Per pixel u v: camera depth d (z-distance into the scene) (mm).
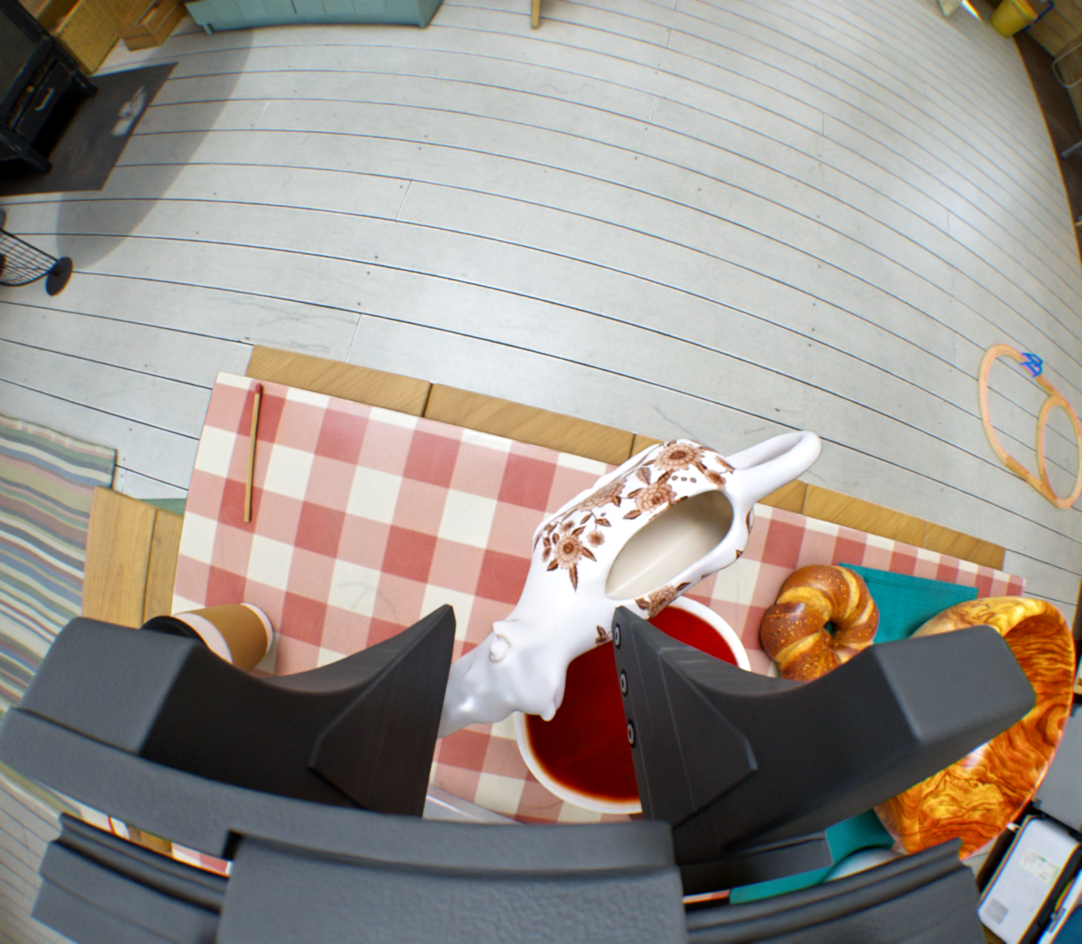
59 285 973
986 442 1197
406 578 317
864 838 337
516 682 123
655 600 154
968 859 1171
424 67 1089
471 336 1079
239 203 1038
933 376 1183
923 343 1184
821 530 343
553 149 1108
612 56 1136
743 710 58
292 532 312
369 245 1063
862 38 1242
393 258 1067
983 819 261
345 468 316
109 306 997
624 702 126
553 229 1100
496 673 124
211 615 244
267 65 1050
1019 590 364
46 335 971
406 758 90
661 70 1147
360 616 314
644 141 1130
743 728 57
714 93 1157
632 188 1122
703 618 261
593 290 1102
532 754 252
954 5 1227
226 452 309
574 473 328
